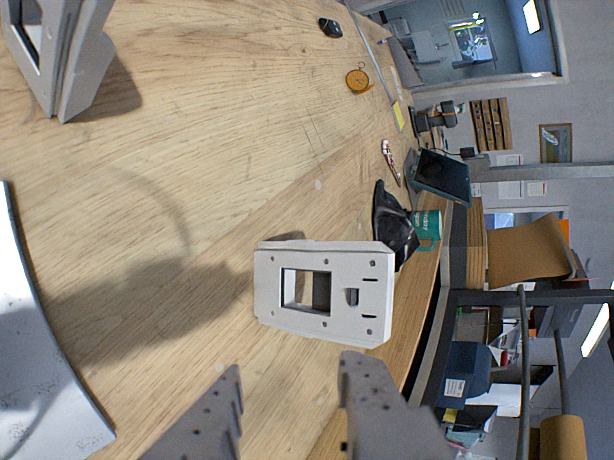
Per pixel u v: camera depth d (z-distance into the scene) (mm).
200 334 196
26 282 87
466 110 1904
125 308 147
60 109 97
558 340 573
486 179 861
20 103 84
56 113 102
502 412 3134
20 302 83
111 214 143
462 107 1854
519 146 1773
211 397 67
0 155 79
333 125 381
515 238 860
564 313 567
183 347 181
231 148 228
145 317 159
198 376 188
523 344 473
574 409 1956
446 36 3493
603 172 544
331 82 384
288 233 291
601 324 1351
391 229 506
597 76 1038
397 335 470
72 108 101
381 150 549
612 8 718
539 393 2889
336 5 431
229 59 220
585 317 1968
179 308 183
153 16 148
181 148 187
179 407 168
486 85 1669
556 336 591
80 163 123
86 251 127
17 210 90
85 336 120
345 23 457
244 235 241
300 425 296
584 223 1644
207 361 198
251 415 230
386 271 173
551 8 990
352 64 461
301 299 306
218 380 79
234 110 230
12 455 57
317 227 337
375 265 178
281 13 284
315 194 335
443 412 700
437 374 568
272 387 259
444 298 787
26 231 94
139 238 160
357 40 502
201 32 190
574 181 1565
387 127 602
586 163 594
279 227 280
